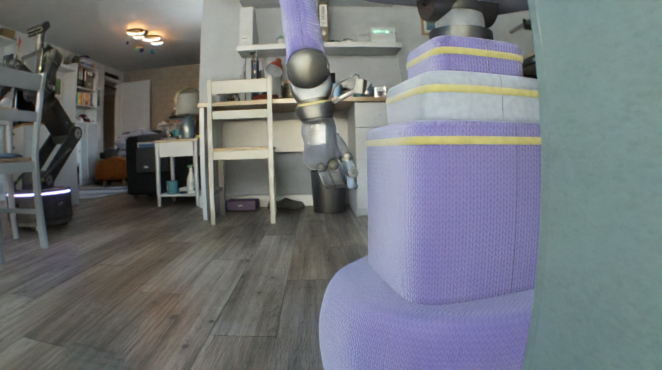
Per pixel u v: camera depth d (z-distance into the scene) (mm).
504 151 604
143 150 3742
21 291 1033
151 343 832
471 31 698
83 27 4696
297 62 673
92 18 4437
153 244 1882
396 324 591
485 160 600
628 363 223
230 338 898
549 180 374
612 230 268
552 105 360
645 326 212
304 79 680
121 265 1477
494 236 610
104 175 5531
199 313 1045
